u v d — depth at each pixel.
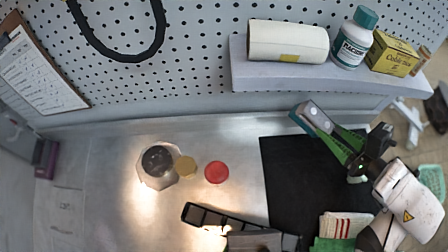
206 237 0.434
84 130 0.500
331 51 0.237
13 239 0.542
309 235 0.427
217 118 0.498
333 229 0.388
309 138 0.550
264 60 0.226
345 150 0.340
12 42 0.141
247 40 0.235
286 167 0.511
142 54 0.232
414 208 0.191
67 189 0.463
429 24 0.172
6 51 0.147
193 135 0.558
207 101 0.467
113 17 0.204
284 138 0.550
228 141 0.550
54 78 0.262
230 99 0.465
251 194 0.484
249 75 0.225
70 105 0.353
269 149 0.535
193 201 0.475
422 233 0.166
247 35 0.231
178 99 0.450
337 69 0.236
